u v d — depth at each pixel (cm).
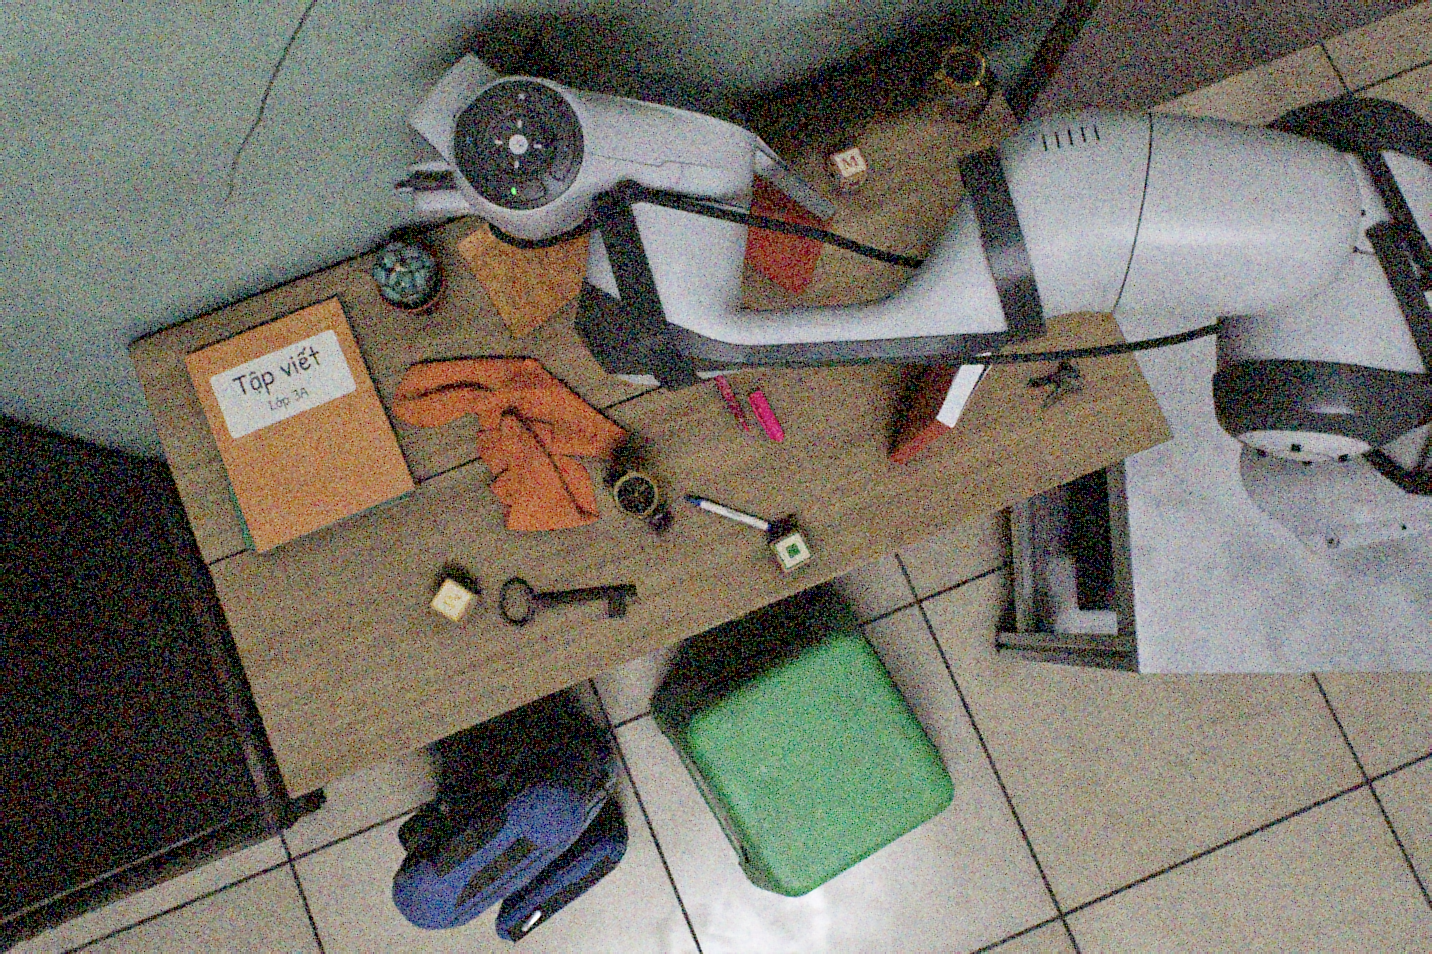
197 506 105.7
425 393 106.7
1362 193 57.8
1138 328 114.3
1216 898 153.3
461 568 104.9
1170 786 155.7
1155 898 153.3
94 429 128.8
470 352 108.2
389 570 104.8
